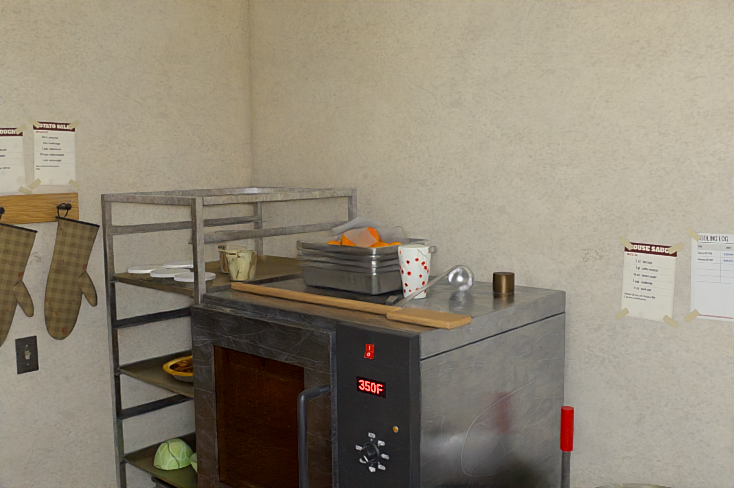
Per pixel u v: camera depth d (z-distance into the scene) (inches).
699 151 73.14
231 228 115.86
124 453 104.14
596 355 82.27
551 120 83.44
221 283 94.14
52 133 93.70
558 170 83.41
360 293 82.18
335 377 68.53
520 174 86.63
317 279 85.71
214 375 80.32
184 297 110.16
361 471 67.07
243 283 84.42
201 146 110.77
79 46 95.66
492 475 73.12
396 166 98.71
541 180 84.91
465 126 91.05
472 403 69.61
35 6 91.03
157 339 107.13
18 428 92.67
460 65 90.75
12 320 89.26
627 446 80.72
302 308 74.14
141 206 103.93
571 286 83.58
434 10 92.55
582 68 80.46
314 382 69.55
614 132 78.74
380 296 80.22
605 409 82.08
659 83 75.14
